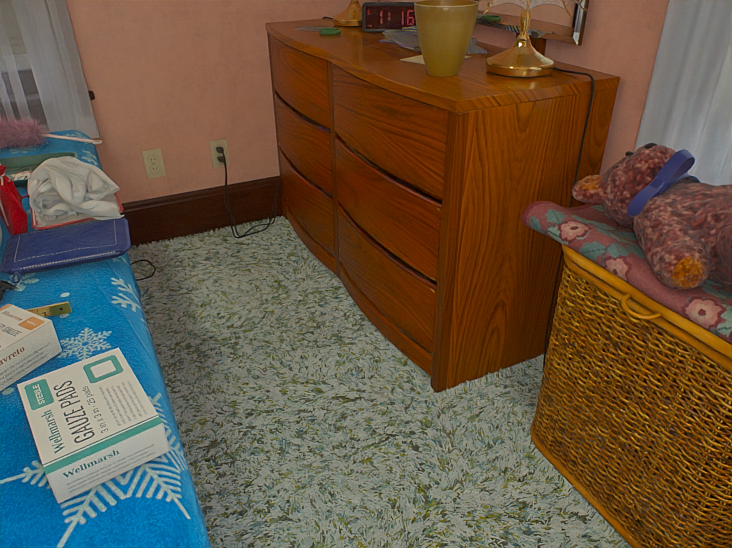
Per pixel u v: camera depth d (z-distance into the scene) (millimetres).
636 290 1038
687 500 1056
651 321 1032
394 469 1401
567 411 1377
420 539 1243
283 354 1787
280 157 2430
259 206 2541
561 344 1271
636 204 1060
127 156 2219
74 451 569
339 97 1683
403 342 1694
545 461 1405
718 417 954
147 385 737
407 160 1412
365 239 1728
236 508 1311
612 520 1248
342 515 1294
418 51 1659
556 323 1279
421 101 1294
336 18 2086
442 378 1599
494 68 1386
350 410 1580
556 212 1205
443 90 1273
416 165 1388
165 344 1832
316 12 2283
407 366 1726
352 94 1578
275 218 2595
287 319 1940
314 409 1581
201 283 2140
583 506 1304
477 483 1367
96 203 1055
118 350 704
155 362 813
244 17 2175
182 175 2346
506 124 1288
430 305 1520
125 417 608
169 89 2175
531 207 1238
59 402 628
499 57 1397
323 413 1566
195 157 2336
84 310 856
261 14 2196
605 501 1266
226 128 2337
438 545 1234
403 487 1365
